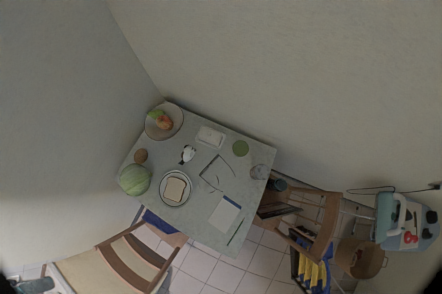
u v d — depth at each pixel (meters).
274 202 0.777
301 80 0.298
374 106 0.229
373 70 0.177
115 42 0.435
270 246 0.953
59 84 0.295
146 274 0.632
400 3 0.072
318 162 0.636
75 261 0.373
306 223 1.019
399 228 0.233
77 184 0.446
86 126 0.444
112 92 0.518
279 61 0.287
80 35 0.300
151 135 0.648
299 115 0.410
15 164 0.179
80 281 0.282
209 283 0.804
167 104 0.725
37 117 0.247
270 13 0.207
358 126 0.305
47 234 0.269
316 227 0.987
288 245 0.940
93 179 0.536
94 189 0.552
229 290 0.764
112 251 0.401
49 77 0.256
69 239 0.389
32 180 0.239
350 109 0.280
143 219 0.723
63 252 0.335
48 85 0.260
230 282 0.806
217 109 0.664
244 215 0.533
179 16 0.293
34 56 0.190
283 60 0.279
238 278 0.823
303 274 0.693
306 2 0.161
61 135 0.346
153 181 0.611
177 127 0.724
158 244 0.976
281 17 0.203
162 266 0.474
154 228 0.714
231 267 0.879
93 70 0.399
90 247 0.540
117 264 0.358
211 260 0.916
